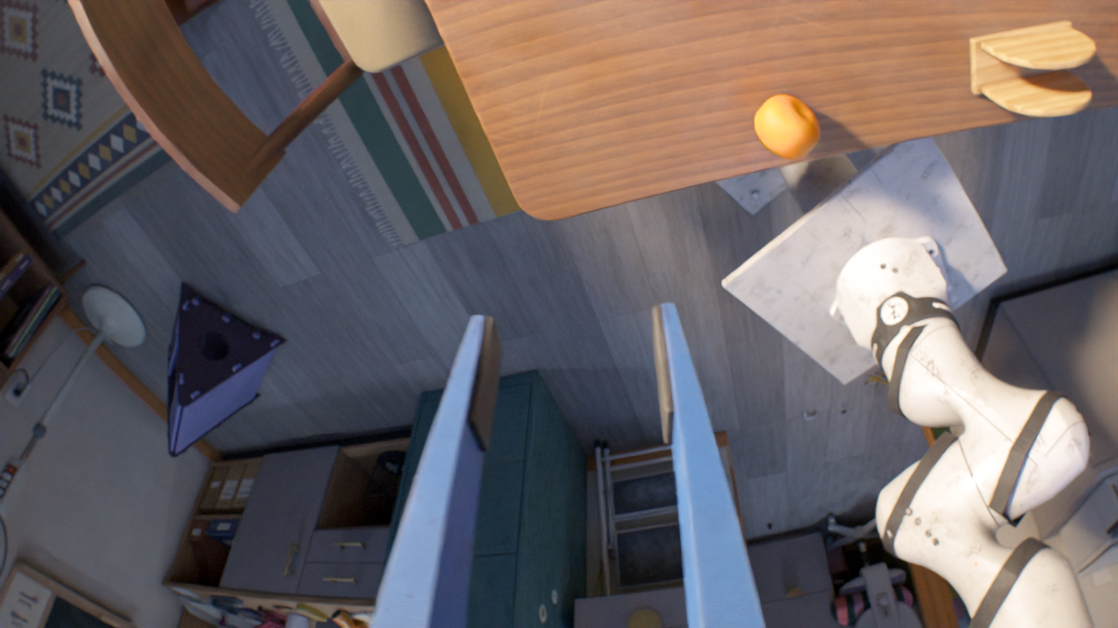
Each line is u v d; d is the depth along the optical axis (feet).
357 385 6.545
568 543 5.860
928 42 1.413
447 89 4.008
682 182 1.836
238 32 3.560
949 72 1.472
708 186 4.593
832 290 2.390
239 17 3.474
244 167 1.782
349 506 6.857
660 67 1.559
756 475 7.897
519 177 1.836
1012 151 4.084
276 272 5.301
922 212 2.071
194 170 1.592
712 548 0.280
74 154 4.140
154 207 4.681
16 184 4.299
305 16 3.523
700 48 1.510
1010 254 4.917
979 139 4.050
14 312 4.776
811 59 1.505
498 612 4.280
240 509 6.944
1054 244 4.774
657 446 7.241
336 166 4.471
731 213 4.773
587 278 5.324
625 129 1.707
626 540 6.244
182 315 5.183
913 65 1.475
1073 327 4.443
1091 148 3.915
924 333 1.843
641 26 1.472
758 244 4.997
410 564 0.289
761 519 8.992
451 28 1.477
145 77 1.433
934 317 1.870
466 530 0.350
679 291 5.417
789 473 7.887
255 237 4.985
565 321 5.723
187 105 1.611
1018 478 1.320
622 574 6.016
